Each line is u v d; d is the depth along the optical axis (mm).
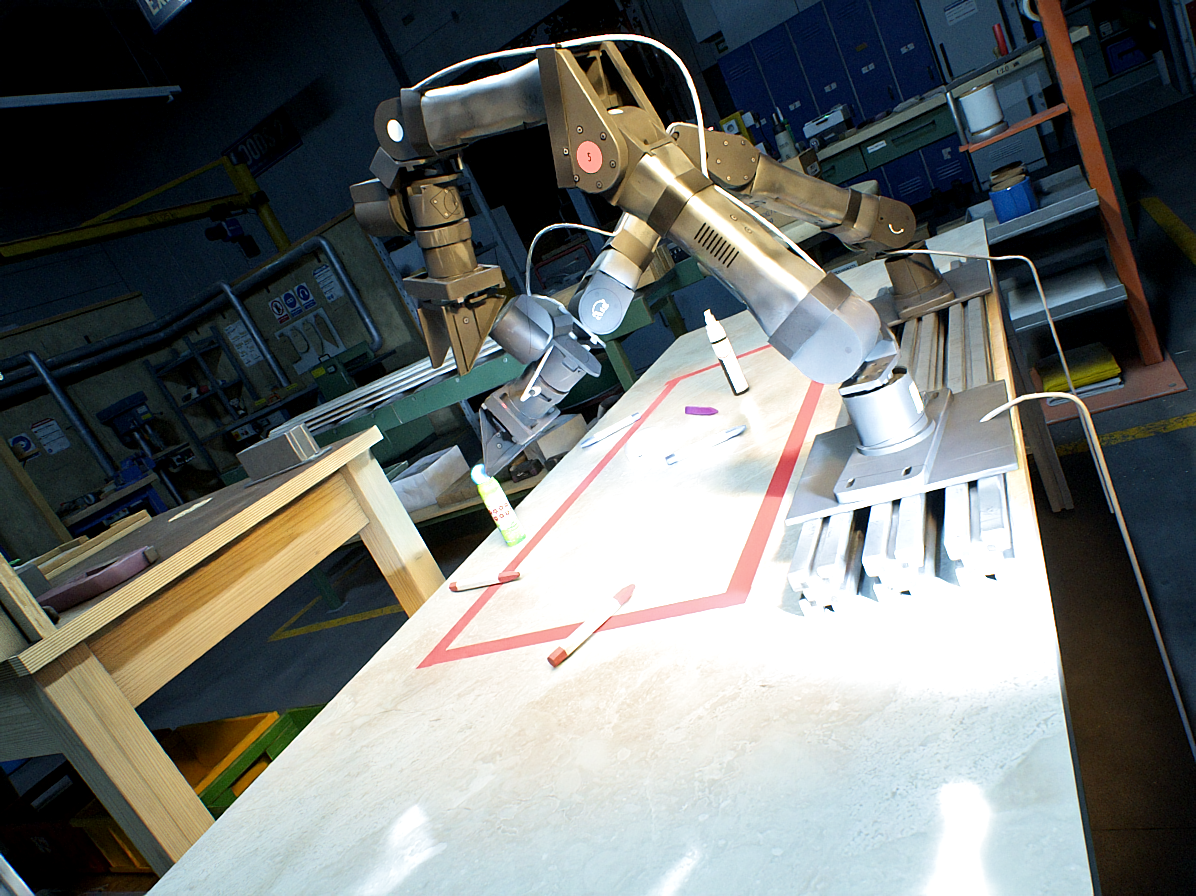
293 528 1355
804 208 1086
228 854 708
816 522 686
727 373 1304
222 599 1221
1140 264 3203
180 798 1078
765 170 1049
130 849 1760
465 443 6448
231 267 13888
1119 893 1064
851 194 1096
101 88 13295
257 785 807
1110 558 1679
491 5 10270
